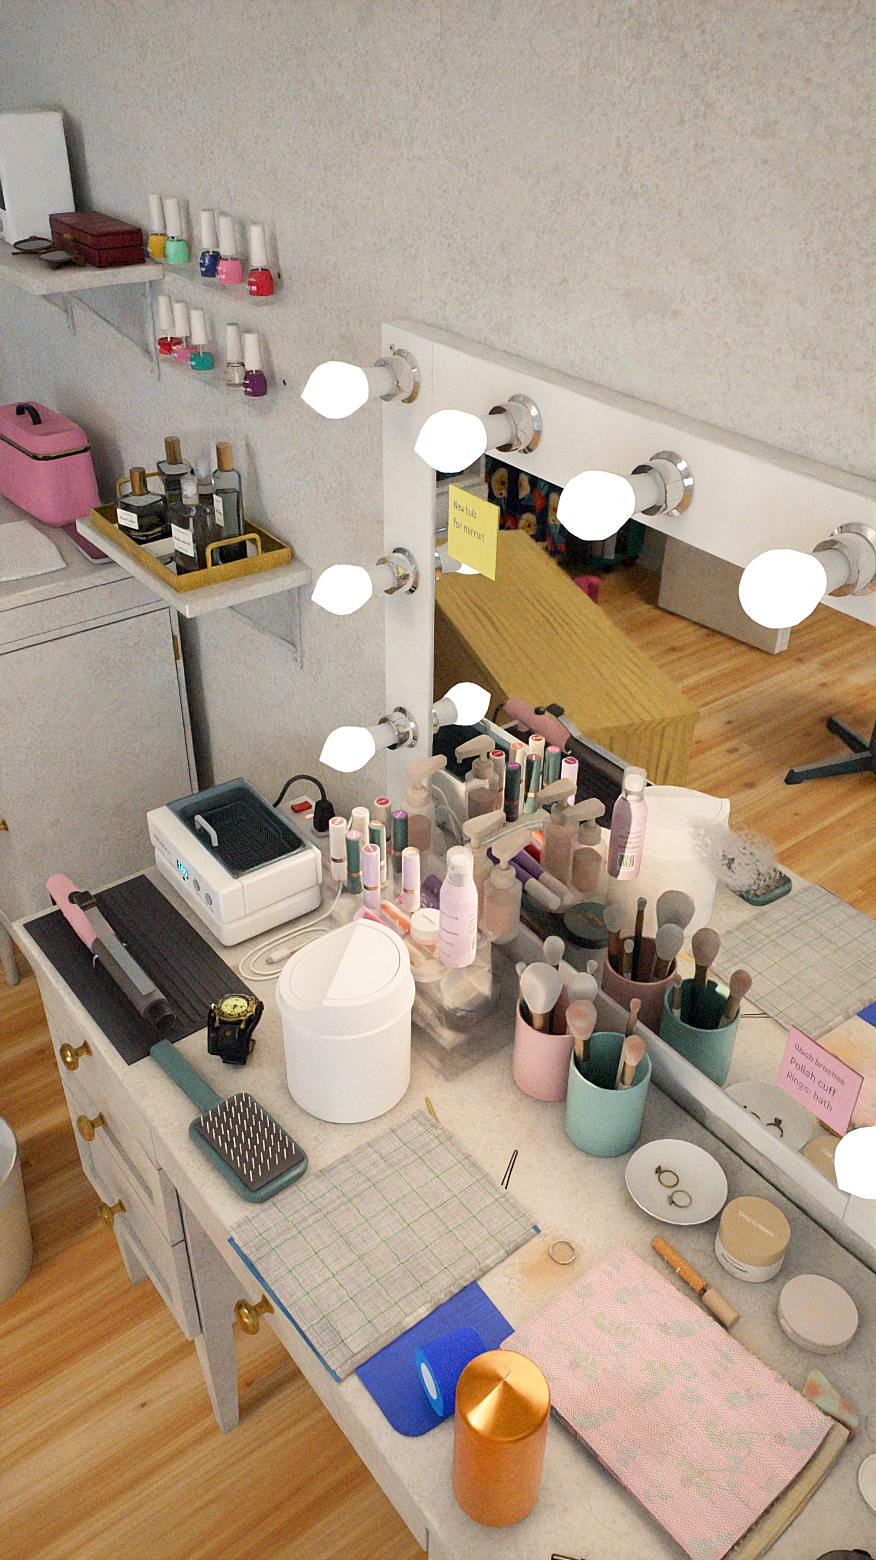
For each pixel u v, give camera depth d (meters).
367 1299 1.072
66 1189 2.063
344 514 1.431
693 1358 1.026
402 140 1.121
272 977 1.415
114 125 1.562
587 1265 1.112
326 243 1.273
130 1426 1.733
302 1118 1.247
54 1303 1.889
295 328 1.379
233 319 1.485
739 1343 1.039
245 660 1.801
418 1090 1.280
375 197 1.181
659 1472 0.948
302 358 1.388
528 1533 0.922
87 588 1.733
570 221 0.988
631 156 0.916
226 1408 1.688
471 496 1.166
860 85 0.756
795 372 0.865
